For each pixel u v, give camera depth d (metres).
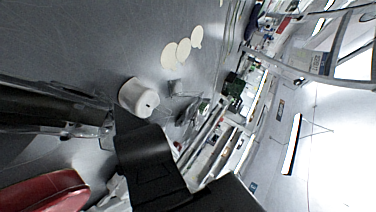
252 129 3.584
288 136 3.122
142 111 0.248
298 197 1.841
